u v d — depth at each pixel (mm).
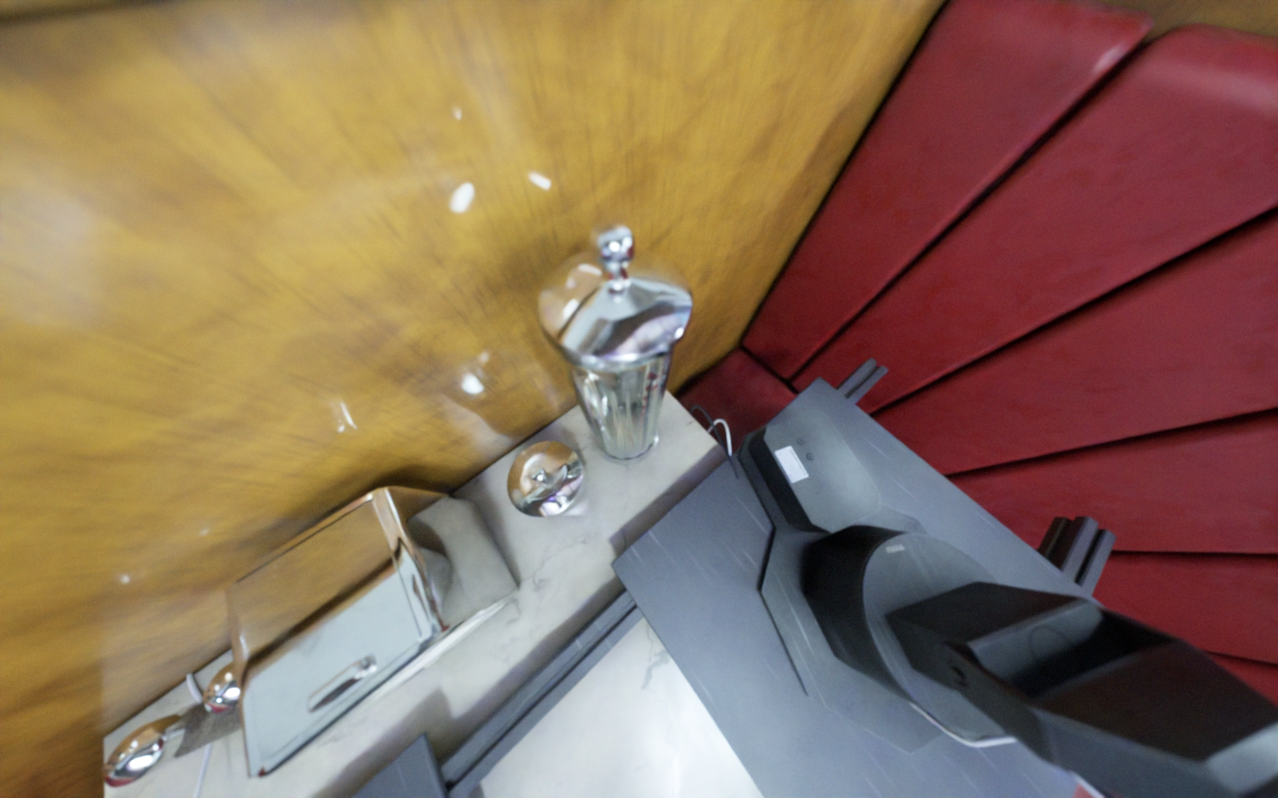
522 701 249
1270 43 215
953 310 411
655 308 152
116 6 73
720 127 225
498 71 125
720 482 326
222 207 104
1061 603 165
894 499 320
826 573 254
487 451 343
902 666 194
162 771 250
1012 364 395
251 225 111
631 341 146
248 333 132
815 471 279
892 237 418
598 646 266
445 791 224
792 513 285
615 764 254
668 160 215
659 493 356
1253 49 214
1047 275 332
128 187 90
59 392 109
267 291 126
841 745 235
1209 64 223
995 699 142
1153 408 326
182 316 116
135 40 77
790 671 255
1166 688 123
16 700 184
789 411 366
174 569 191
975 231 355
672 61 168
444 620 187
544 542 330
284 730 159
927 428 527
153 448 139
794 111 269
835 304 531
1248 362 271
